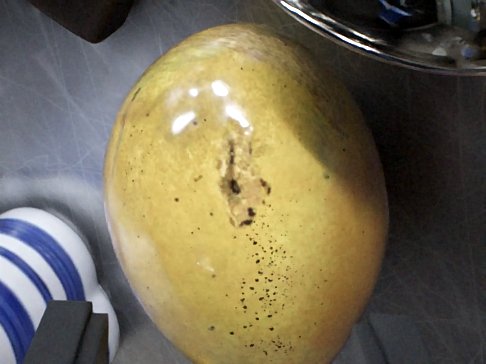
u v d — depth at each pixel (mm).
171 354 369
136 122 264
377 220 272
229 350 277
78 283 350
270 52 260
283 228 258
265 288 263
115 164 270
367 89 289
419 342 151
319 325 274
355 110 268
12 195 364
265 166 254
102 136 336
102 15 292
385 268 315
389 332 154
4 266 336
